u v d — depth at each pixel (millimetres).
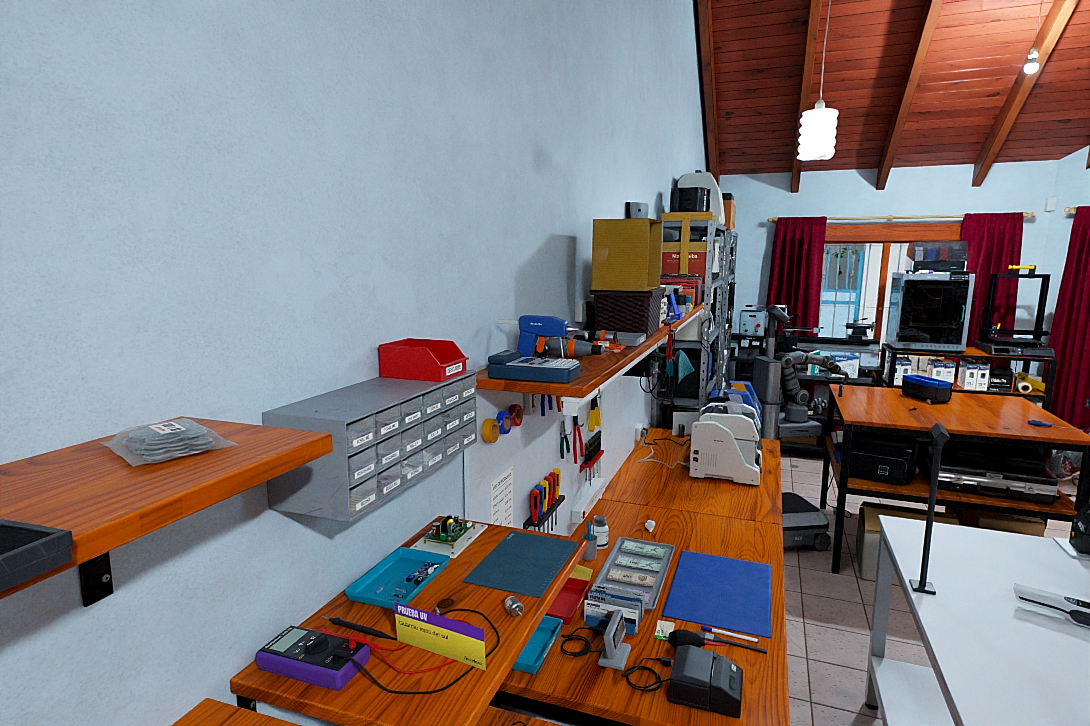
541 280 1937
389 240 1160
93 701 699
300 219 942
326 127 983
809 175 5972
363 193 1079
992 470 3377
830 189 5932
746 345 5825
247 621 898
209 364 806
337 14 992
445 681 867
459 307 1438
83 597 677
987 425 3418
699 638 1676
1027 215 5379
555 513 2076
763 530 2425
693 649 1561
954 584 1993
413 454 1058
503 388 1432
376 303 1135
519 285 1771
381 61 1105
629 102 2875
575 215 2221
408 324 1239
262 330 886
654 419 3903
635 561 2154
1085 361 5146
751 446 2874
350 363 1075
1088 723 1422
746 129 5626
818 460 5674
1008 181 5476
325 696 839
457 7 1344
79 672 682
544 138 1881
